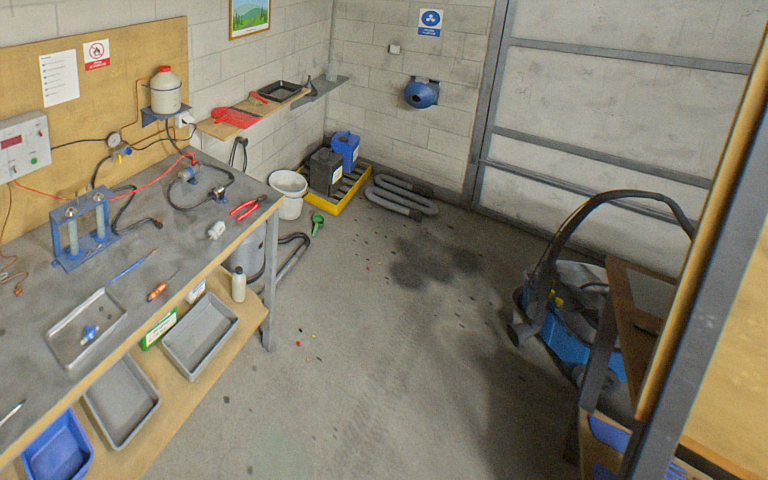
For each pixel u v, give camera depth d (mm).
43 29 1353
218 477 1357
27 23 1307
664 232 2091
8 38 1267
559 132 2340
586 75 2211
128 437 1242
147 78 1687
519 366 1711
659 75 2009
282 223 2641
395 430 1486
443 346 1802
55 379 912
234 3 2173
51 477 1180
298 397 1600
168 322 1616
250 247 2049
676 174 2007
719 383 749
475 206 2722
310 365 1725
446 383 1647
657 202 2091
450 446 1436
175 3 1827
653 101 2040
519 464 1383
